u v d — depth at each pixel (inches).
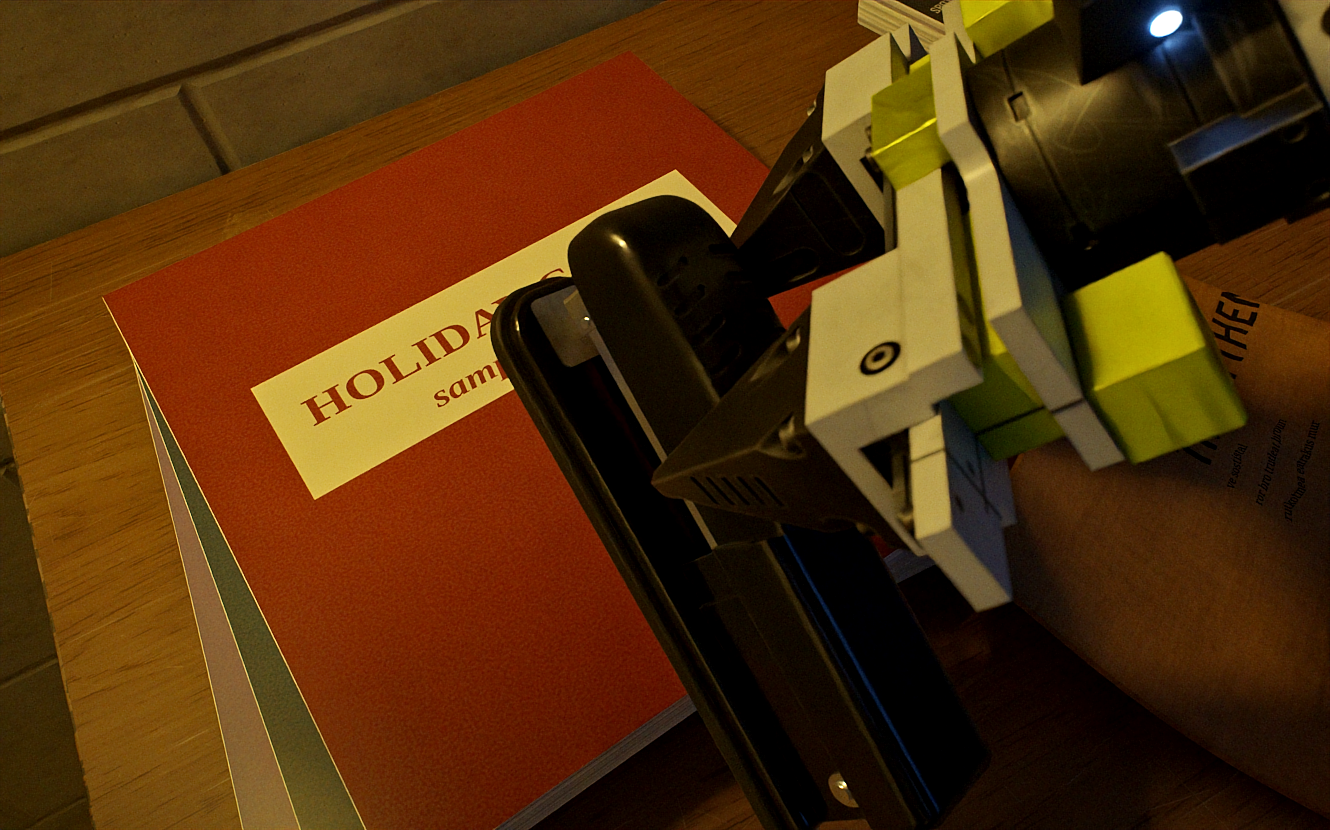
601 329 11.07
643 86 21.67
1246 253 20.31
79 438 20.15
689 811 15.12
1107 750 15.14
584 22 26.77
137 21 21.81
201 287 19.30
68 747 36.49
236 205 23.71
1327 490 16.95
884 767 10.67
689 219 10.94
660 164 20.22
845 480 7.87
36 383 21.06
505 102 25.09
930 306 7.49
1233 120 7.65
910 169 8.81
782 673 11.17
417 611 15.05
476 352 17.83
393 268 19.18
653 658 14.31
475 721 14.02
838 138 10.74
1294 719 14.88
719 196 19.56
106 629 17.71
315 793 14.37
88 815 39.73
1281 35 7.40
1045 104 8.24
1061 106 8.17
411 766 13.75
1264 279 19.90
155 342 18.59
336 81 24.65
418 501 16.15
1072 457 15.53
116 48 21.97
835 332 8.11
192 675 17.07
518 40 26.20
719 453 8.95
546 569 15.26
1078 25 7.70
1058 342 7.45
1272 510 16.59
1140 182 8.07
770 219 11.42
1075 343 7.84
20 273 22.95
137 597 18.01
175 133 23.70
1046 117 8.22
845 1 26.23
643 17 26.61
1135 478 15.97
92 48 21.76
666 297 10.38
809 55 25.12
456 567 15.41
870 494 7.88
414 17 24.51
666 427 10.95
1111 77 8.00
